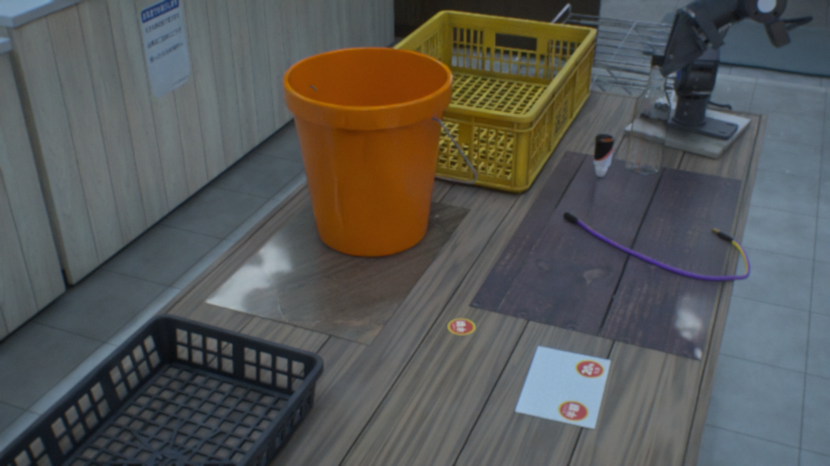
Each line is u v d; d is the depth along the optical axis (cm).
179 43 295.1
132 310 264.5
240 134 340.7
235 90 331.6
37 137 246.0
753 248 292.7
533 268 143.6
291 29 360.6
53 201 256.1
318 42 383.8
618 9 513.5
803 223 306.3
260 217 311.2
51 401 230.6
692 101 182.3
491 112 158.2
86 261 273.9
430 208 160.4
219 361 120.1
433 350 125.9
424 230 150.0
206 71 312.3
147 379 119.8
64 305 266.8
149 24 279.3
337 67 150.5
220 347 119.2
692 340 127.5
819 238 297.9
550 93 166.4
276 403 117.2
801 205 317.0
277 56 354.6
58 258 267.3
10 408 228.4
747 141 184.0
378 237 143.7
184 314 133.4
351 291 138.2
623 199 163.0
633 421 113.5
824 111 387.8
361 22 418.9
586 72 198.0
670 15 500.3
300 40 369.1
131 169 285.1
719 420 223.7
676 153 179.3
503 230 153.9
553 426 112.8
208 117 318.9
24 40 234.5
